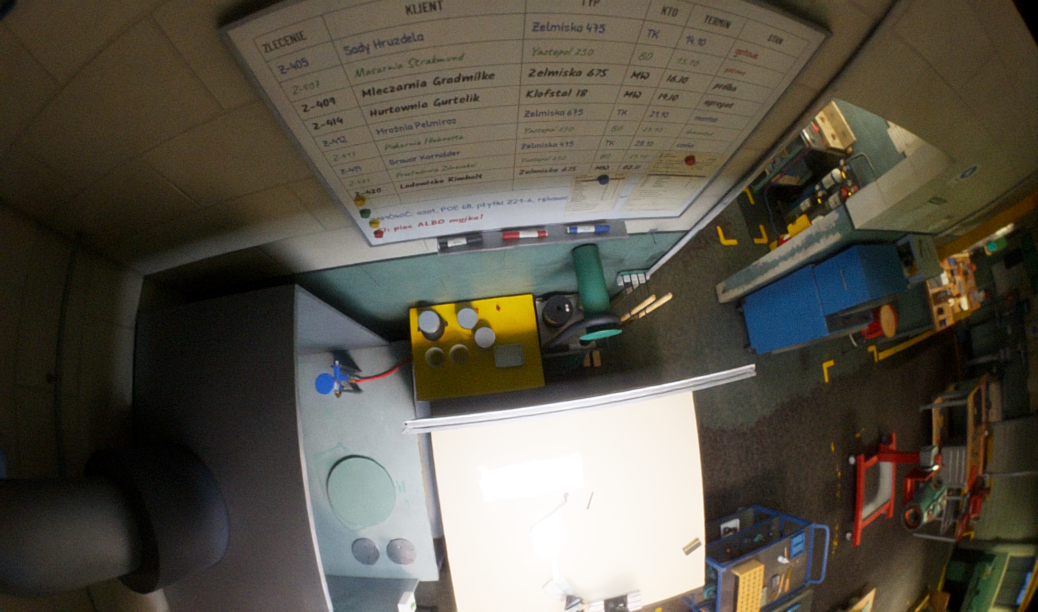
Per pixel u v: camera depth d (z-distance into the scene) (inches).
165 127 16.99
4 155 8.03
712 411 98.06
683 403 72.02
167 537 19.92
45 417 17.25
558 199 36.44
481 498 68.35
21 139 8.62
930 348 99.02
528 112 23.69
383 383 69.62
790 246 70.00
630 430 71.03
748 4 12.80
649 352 102.65
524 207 37.45
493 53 18.21
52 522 9.65
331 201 32.03
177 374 32.83
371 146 25.03
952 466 62.73
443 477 69.40
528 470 69.59
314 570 28.28
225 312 34.47
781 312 81.41
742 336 103.24
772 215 113.85
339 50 16.07
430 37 16.50
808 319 70.84
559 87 21.37
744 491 91.53
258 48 14.10
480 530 66.74
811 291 68.88
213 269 40.24
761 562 58.58
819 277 66.12
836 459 91.43
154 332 34.03
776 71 17.65
